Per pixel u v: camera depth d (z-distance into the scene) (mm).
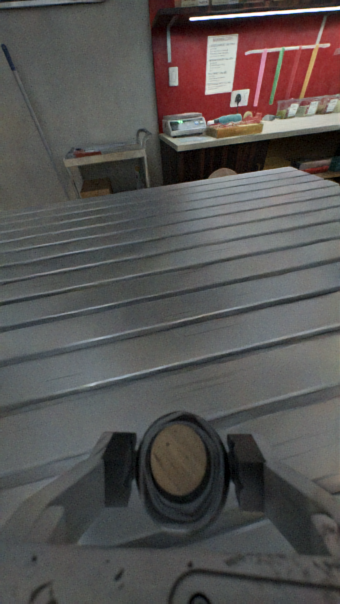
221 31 1239
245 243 303
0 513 118
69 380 173
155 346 190
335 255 265
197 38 1240
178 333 198
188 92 1408
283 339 187
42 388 170
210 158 1219
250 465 66
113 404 156
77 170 1619
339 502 51
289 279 240
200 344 188
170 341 192
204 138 1205
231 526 115
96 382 170
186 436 55
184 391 159
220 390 157
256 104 1481
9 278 288
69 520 58
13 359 195
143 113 1453
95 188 1419
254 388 156
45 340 205
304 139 1779
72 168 1603
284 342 193
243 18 1187
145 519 112
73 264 300
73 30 1139
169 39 1217
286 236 308
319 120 1373
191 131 1299
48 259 325
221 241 317
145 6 1129
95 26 1144
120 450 73
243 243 303
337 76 1507
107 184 1472
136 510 115
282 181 482
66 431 146
